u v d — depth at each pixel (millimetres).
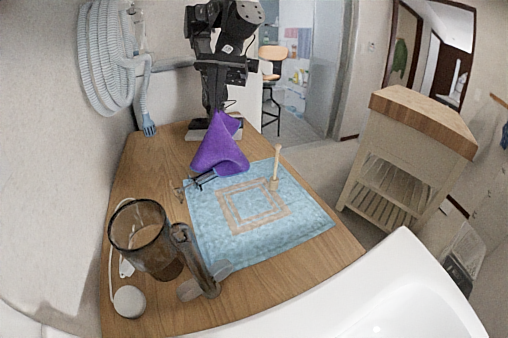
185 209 357
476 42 568
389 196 961
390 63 1709
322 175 1683
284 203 369
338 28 1453
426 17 1511
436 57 2361
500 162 649
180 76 619
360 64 1643
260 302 220
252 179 427
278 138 2231
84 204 262
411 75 2179
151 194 387
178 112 694
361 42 1485
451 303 122
